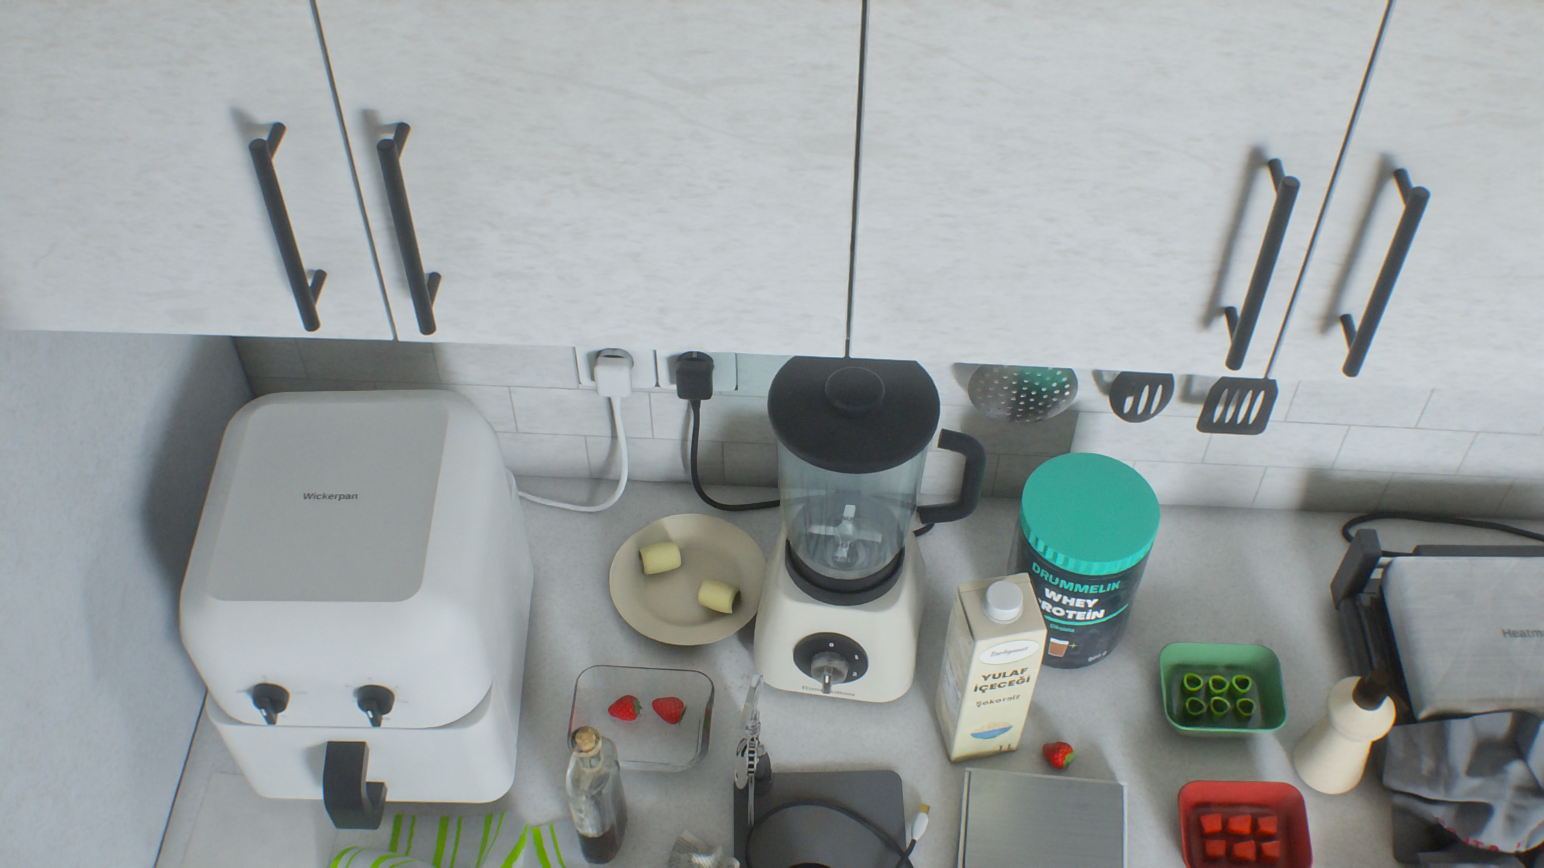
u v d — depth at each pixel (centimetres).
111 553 128.0
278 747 131.7
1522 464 157.2
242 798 142.4
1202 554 161.9
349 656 120.7
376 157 92.5
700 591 155.0
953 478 164.9
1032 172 90.7
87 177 94.6
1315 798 142.5
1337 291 96.4
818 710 149.7
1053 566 140.5
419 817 141.5
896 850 138.9
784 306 100.9
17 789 111.6
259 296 102.8
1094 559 138.1
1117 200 91.9
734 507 165.1
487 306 102.5
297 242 98.6
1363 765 140.2
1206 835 138.6
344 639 119.8
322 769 134.9
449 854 138.9
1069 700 150.2
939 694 146.2
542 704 150.0
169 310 104.3
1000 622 130.2
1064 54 83.8
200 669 123.9
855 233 97.1
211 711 129.7
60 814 118.8
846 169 91.5
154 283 102.2
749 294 100.3
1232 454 159.0
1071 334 101.3
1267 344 100.7
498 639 135.4
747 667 152.9
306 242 98.5
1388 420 153.1
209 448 149.6
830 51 84.7
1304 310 97.9
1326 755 138.8
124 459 130.0
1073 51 83.5
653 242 97.1
